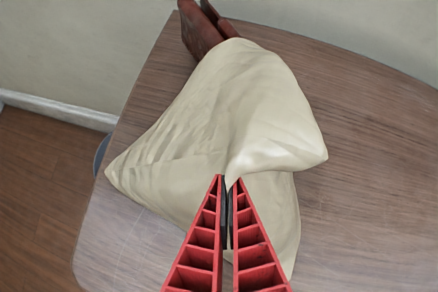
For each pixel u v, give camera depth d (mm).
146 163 201
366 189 296
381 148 311
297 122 124
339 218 288
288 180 221
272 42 360
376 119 324
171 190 172
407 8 268
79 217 1079
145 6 429
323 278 268
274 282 100
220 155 147
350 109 328
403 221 282
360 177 301
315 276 269
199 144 169
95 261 277
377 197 293
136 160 217
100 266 275
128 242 284
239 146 126
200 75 220
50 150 1175
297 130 122
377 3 286
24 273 991
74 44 593
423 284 254
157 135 214
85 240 284
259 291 86
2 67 830
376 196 293
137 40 533
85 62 670
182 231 288
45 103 1064
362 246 276
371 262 270
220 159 146
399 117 325
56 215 1081
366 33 345
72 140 1188
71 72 747
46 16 493
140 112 331
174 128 204
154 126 234
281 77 145
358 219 286
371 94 335
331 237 282
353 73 345
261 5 370
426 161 304
